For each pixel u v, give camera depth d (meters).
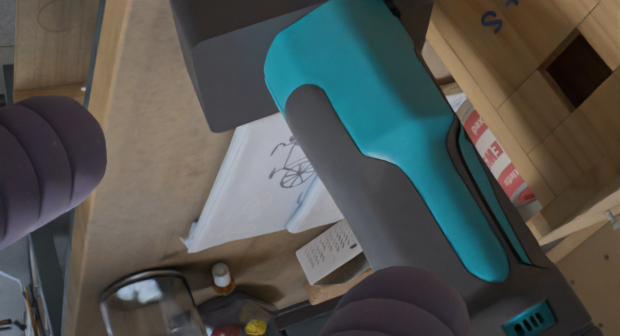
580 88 0.407
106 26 0.310
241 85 0.285
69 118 0.077
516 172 0.502
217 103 0.287
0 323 1.997
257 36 0.264
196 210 0.456
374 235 0.225
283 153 0.426
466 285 0.200
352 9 0.266
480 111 0.350
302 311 0.787
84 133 0.078
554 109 0.315
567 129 0.308
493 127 0.342
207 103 0.283
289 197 0.490
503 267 0.201
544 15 0.324
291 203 0.502
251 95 0.295
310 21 0.265
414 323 0.059
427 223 0.215
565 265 0.570
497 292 0.194
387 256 0.219
